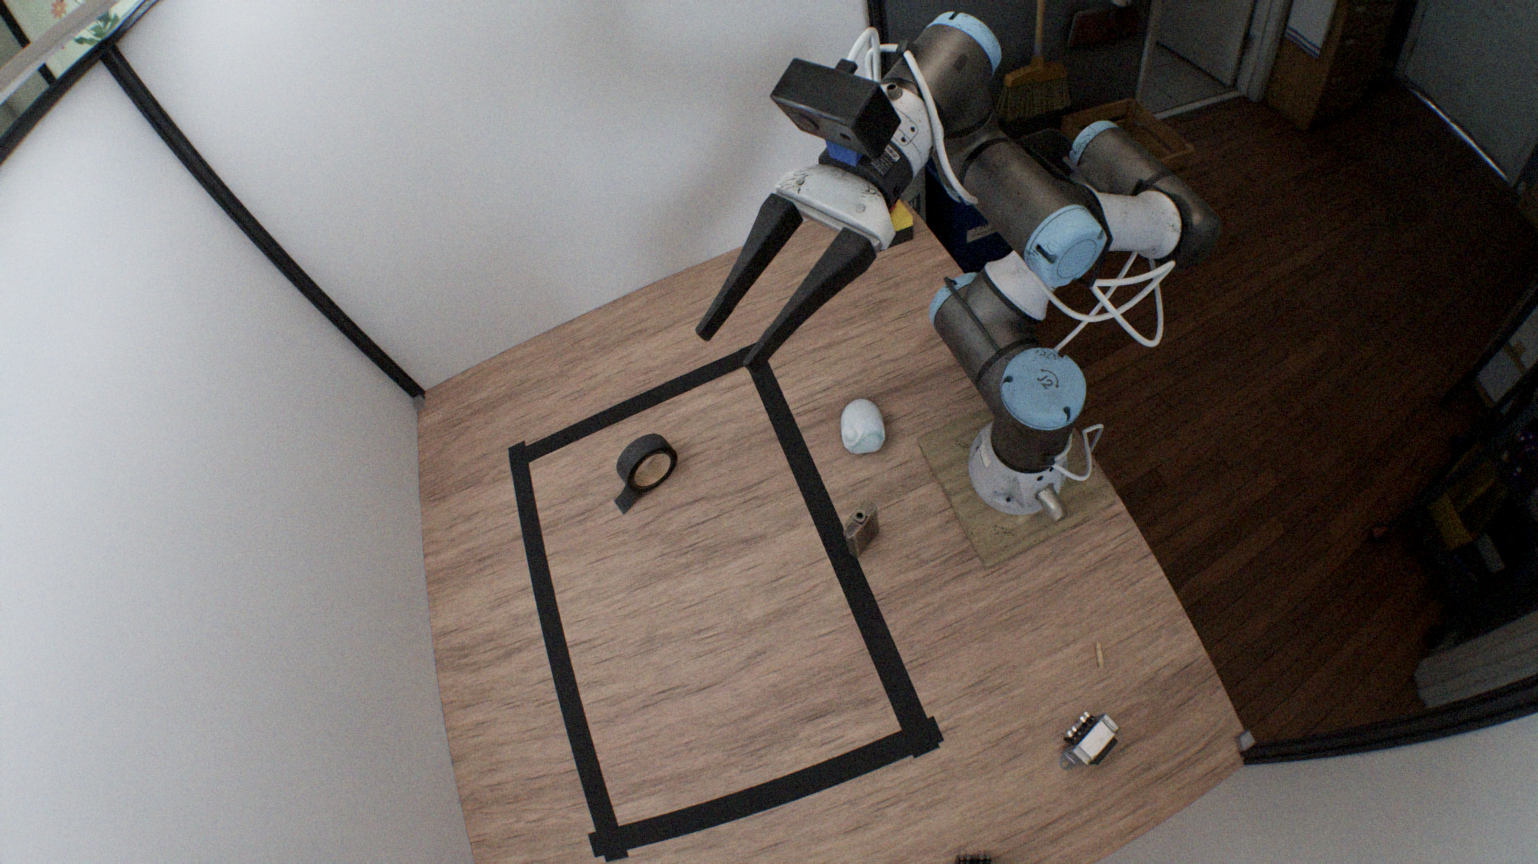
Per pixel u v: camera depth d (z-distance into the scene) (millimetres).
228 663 443
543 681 768
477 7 613
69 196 351
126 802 253
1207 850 378
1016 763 608
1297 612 1187
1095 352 1690
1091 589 686
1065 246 396
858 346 932
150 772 293
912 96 392
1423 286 1492
